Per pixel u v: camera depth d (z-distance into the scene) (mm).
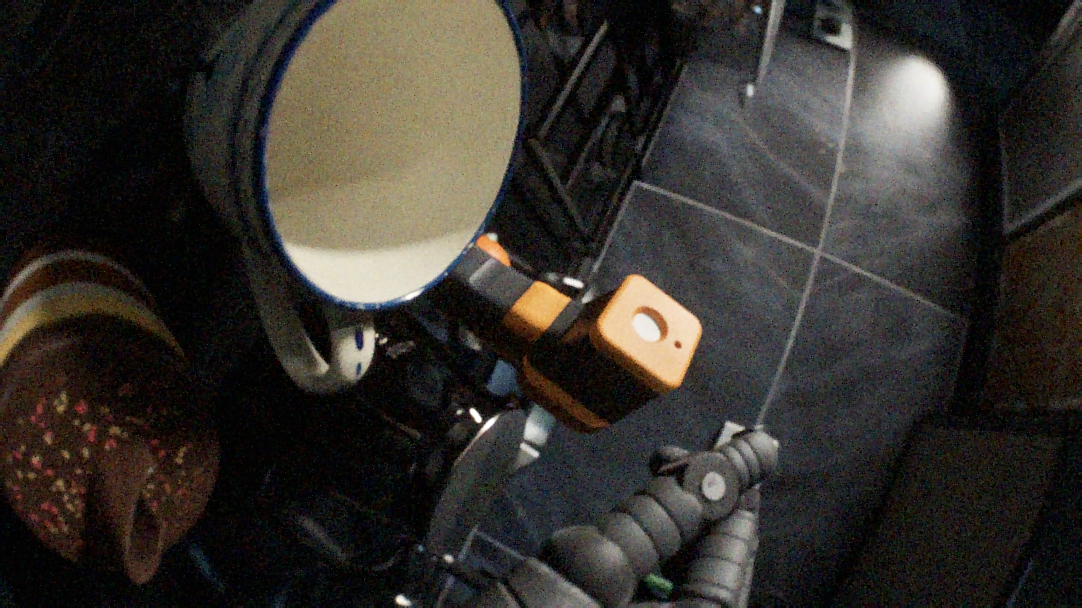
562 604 60
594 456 555
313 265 100
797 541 459
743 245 582
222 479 153
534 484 561
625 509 82
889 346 496
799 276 553
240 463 165
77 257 57
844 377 504
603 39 368
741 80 470
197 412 77
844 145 581
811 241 560
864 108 587
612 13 361
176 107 92
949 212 511
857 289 528
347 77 138
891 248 527
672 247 605
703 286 581
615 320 173
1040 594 106
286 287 124
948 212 512
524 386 206
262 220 59
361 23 115
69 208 60
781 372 528
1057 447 164
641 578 72
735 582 72
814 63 628
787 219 576
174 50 80
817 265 550
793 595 434
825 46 632
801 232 567
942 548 264
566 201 376
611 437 557
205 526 140
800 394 514
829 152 585
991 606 141
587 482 547
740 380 538
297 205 131
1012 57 521
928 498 341
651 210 625
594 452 556
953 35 573
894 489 428
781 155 602
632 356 166
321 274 96
